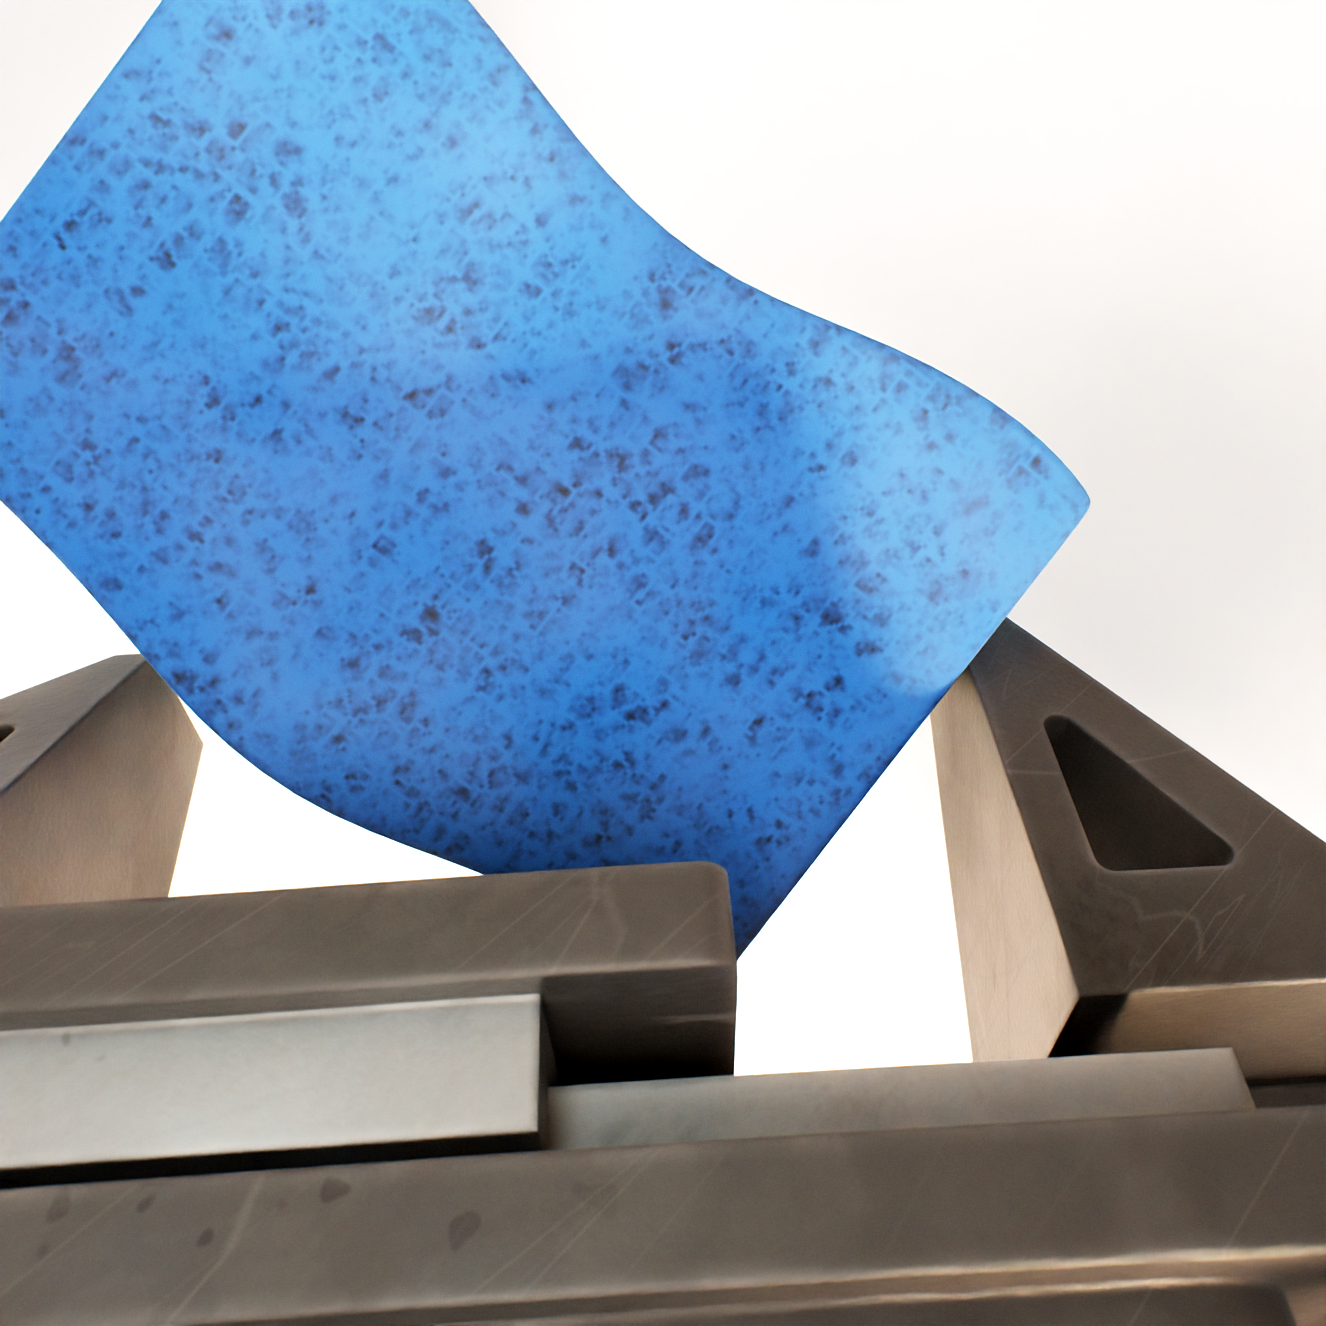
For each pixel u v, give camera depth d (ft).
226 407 0.367
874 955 0.995
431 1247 0.196
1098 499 0.947
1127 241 0.912
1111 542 0.955
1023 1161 0.202
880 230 0.886
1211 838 0.342
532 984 0.230
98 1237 0.199
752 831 0.382
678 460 0.373
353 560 0.371
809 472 0.375
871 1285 0.195
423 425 0.369
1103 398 0.932
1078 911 0.323
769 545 0.376
